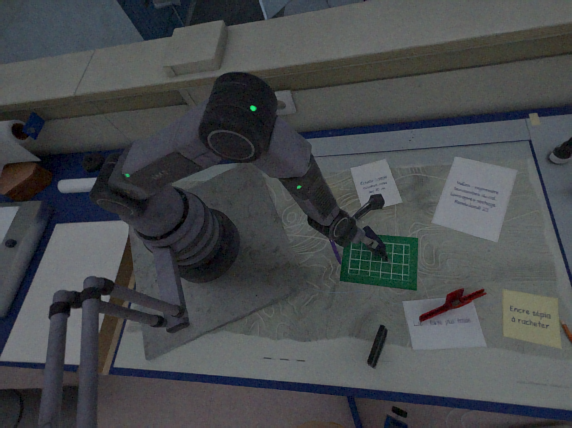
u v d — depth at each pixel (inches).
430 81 33.99
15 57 177.74
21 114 44.15
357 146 39.22
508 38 28.60
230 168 42.23
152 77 36.60
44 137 47.95
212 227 32.02
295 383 29.62
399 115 38.57
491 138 35.70
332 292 32.36
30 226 42.83
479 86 34.14
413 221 33.64
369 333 30.00
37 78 41.80
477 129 36.56
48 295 40.00
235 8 341.58
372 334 29.91
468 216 32.58
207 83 35.46
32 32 187.15
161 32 310.88
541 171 32.88
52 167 50.19
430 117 38.51
